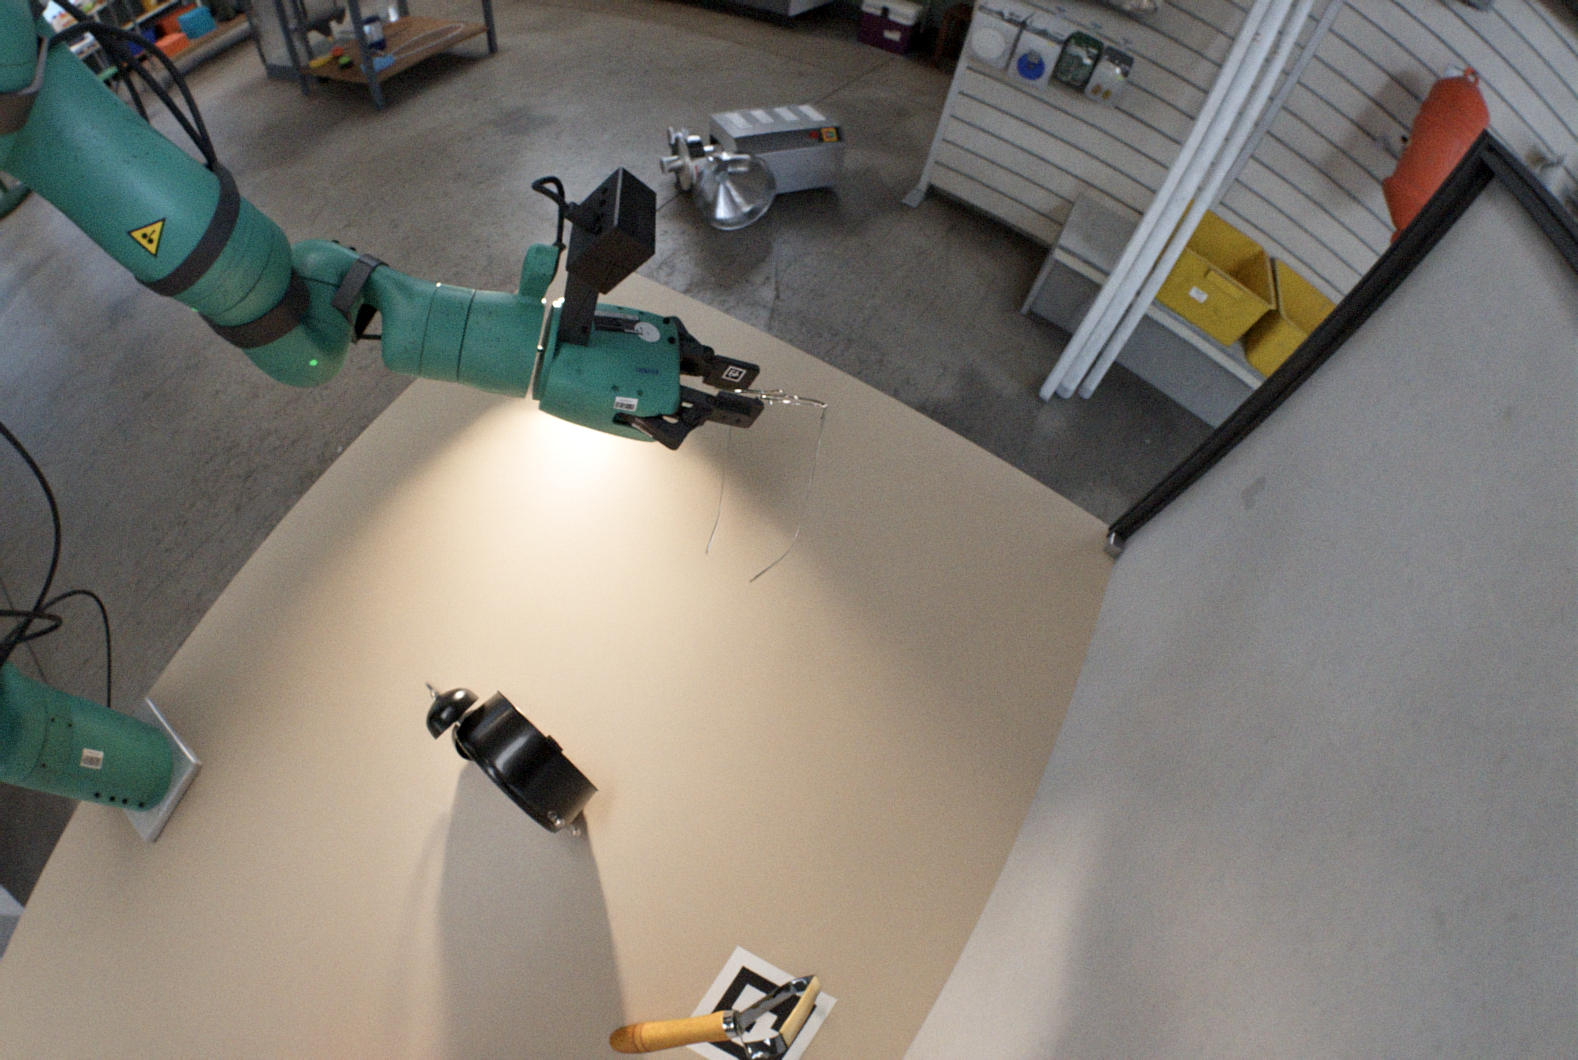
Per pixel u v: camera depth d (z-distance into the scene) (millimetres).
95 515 1302
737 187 1897
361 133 2168
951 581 639
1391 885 151
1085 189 1771
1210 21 1090
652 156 2110
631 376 441
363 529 608
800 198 2047
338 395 1531
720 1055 431
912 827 529
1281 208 1371
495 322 396
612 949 464
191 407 1483
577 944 463
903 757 557
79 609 1181
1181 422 1765
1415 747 173
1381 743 196
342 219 1878
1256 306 1362
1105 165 1661
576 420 449
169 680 511
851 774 547
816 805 533
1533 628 127
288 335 325
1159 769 378
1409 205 853
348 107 2295
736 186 1895
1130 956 287
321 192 1959
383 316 377
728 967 466
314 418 1494
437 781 510
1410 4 639
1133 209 1727
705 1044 434
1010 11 1299
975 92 1715
